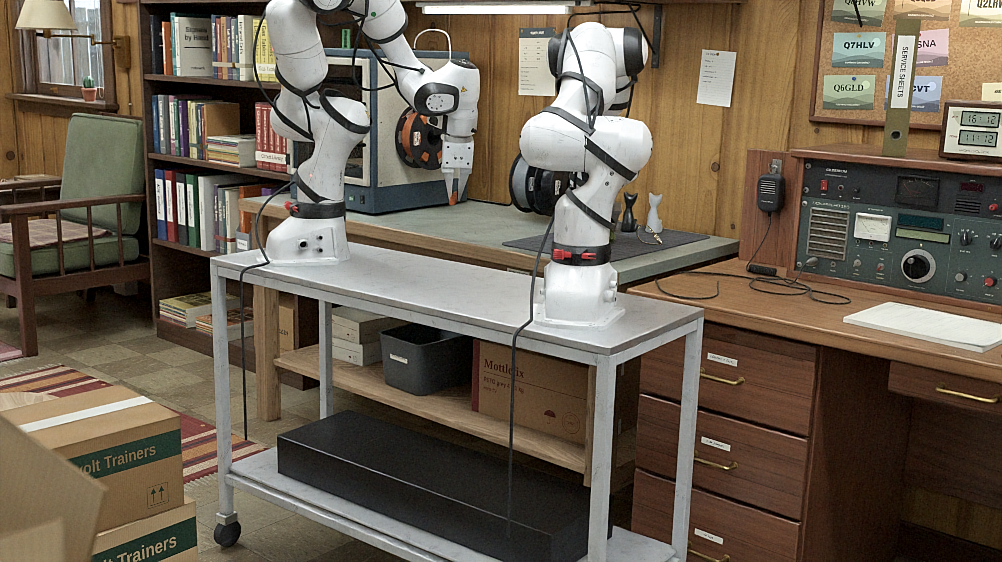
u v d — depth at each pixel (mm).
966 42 2381
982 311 2157
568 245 1981
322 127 2350
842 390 2157
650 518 2359
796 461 2093
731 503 2210
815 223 2375
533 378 2841
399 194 3127
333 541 2656
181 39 4002
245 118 4207
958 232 2170
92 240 4225
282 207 3188
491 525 2129
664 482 2317
